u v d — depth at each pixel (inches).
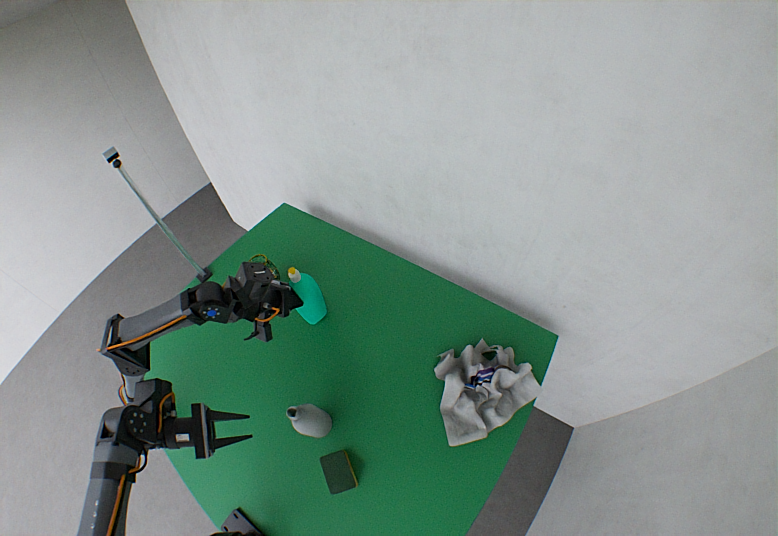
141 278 88.39
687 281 16.48
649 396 27.38
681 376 21.77
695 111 9.79
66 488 38.62
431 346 29.38
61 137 60.27
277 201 60.51
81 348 69.02
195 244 96.82
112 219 91.48
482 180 25.54
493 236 29.60
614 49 11.07
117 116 75.57
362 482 21.21
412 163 29.63
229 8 25.90
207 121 54.67
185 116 61.39
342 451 22.16
